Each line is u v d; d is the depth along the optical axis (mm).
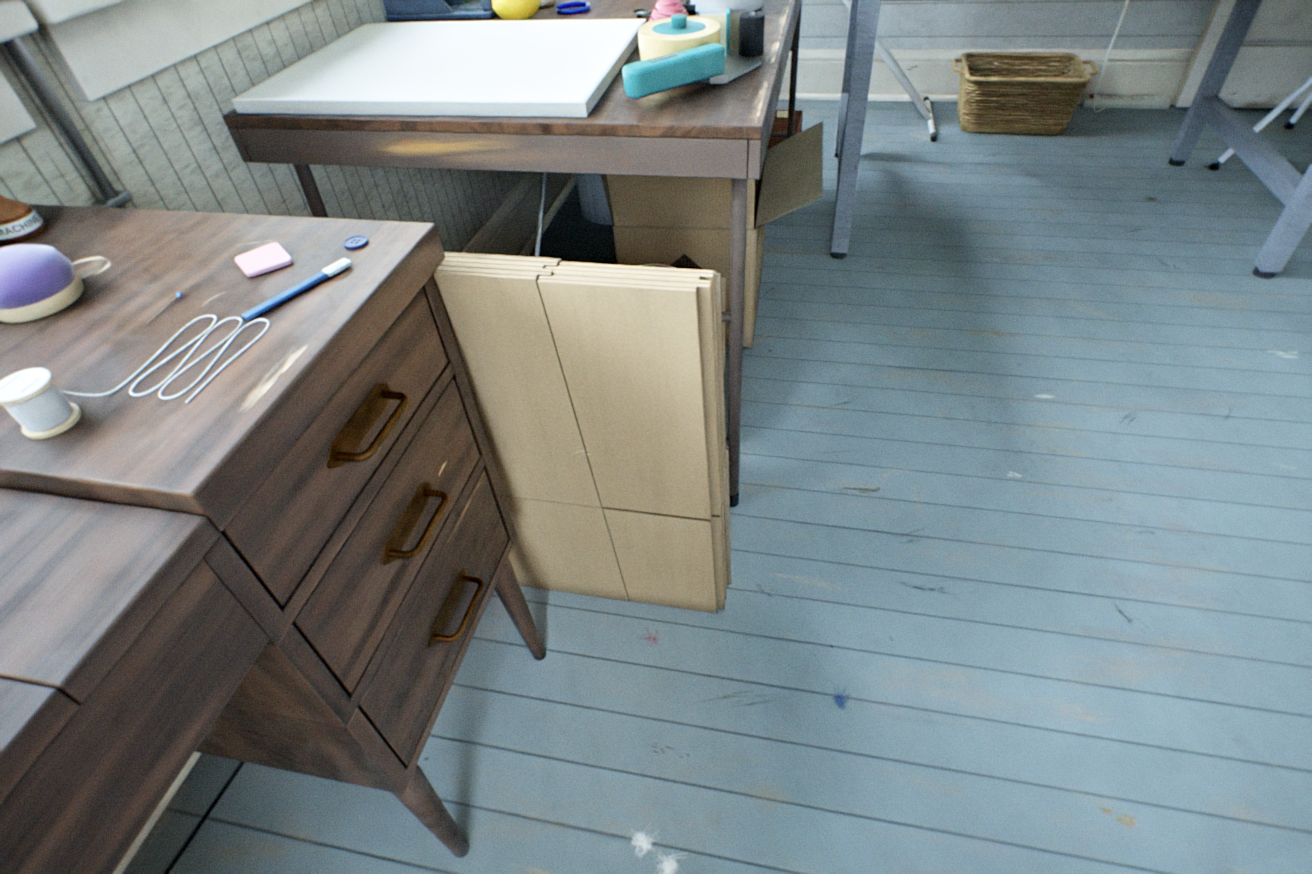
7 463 449
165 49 926
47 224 703
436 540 744
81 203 855
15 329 564
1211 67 2129
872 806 967
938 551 1266
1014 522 1303
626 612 1211
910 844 931
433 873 938
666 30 960
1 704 347
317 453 546
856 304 1844
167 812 1014
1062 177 2306
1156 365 1601
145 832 990
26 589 397
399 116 933
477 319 727
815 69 2877
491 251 1910
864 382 1615
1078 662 1100
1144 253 1945
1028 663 1103
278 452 486
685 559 1060
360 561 615
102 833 397
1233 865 893
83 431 467
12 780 335
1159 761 988
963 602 1188
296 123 958
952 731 1034
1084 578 1208
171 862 961
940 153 2493
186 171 992
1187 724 1022
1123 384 1561
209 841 983
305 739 663
